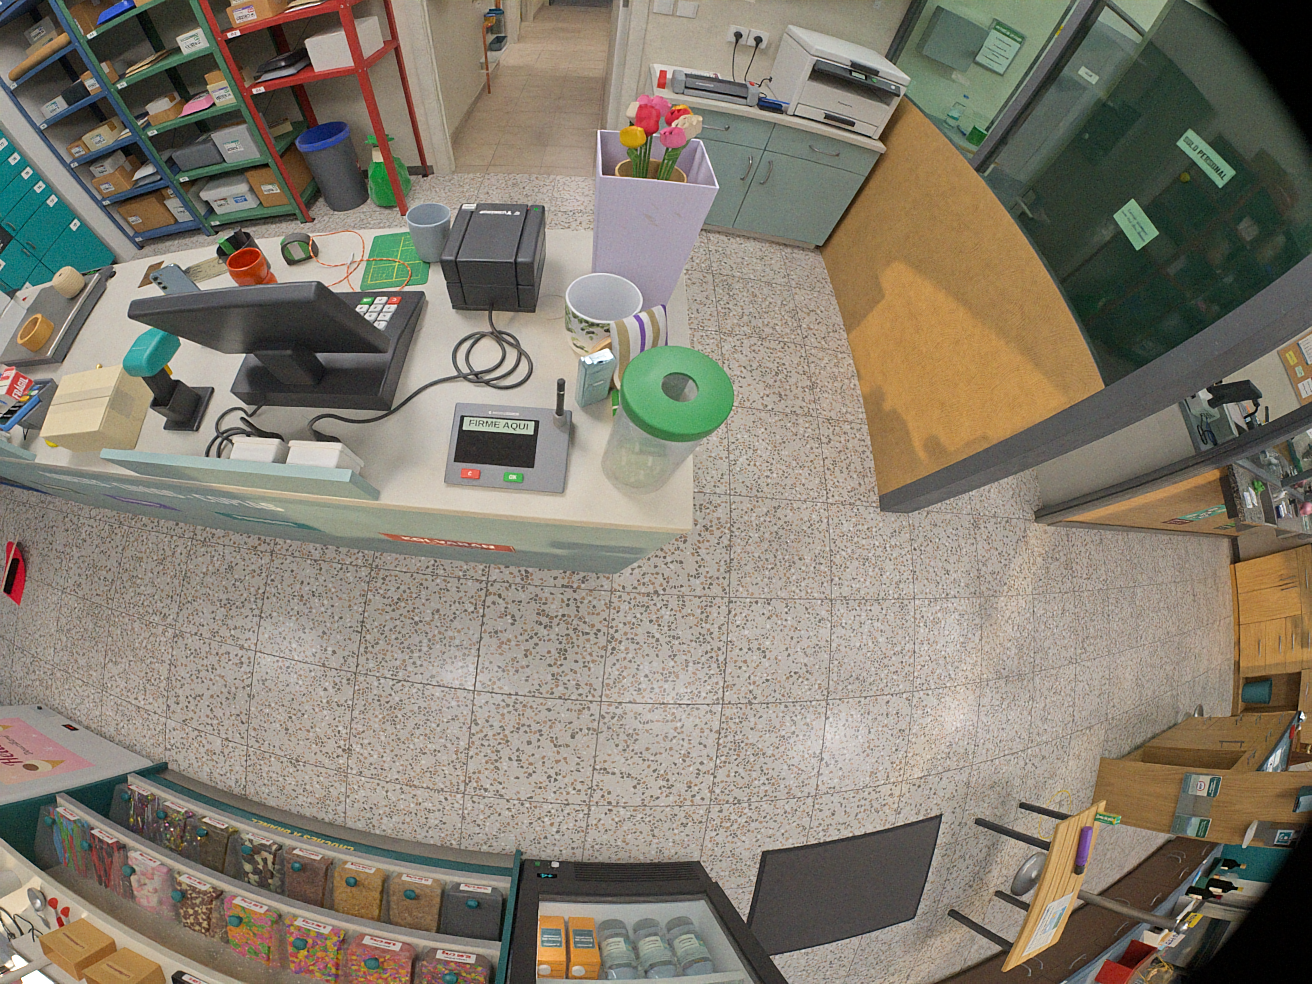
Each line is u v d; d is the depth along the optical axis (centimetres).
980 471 107.7
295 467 55.2
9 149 90.9
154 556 147.1
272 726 128.8
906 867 107.9
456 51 193.6
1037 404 85.8
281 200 196.2
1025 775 117.1
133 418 66.1
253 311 42.8
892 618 144.6
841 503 159.6
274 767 123.6
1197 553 149.6
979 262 101.3
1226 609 132.2
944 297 120.6
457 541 98.4
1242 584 125.0
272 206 199.9
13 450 59.7
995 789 116.8
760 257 202.2
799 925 102.4
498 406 66.4
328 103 167.9
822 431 169.6
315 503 72.3
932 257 123.4
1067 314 72.1
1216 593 137.8
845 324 187.9
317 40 107.5
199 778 118.9
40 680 123.5
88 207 159.8
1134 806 78.5
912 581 149.3
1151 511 119.7
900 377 149.0
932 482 129.7
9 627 129.8
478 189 216.3
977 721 128.8
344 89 160.6
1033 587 147.1
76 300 74.3
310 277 79.9
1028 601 145.0
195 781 116.9
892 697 134.4
